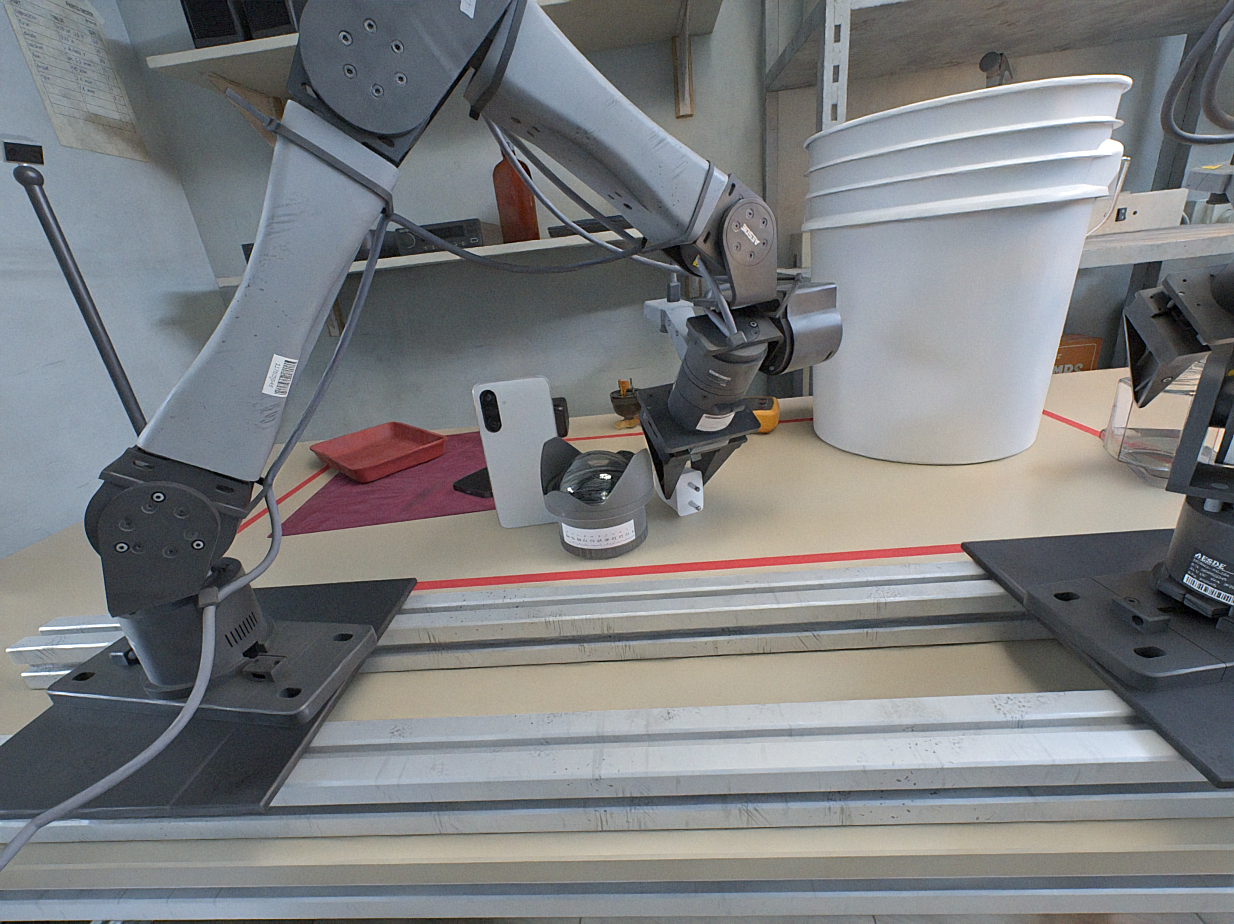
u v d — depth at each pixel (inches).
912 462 24.73
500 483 22.38
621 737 10.93
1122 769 9.31
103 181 45.21
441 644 15.43
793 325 17.14
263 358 11.17
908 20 33.28
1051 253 20.73
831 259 24.46
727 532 20.91
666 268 19.10
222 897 12.08
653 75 47.59
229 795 10.23
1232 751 8.92
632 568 19.27
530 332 56.50
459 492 27.47
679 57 46.16
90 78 44.73
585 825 10.56
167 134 51.36
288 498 29.44
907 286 22.05
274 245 10.71
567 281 54.41
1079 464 23.00
